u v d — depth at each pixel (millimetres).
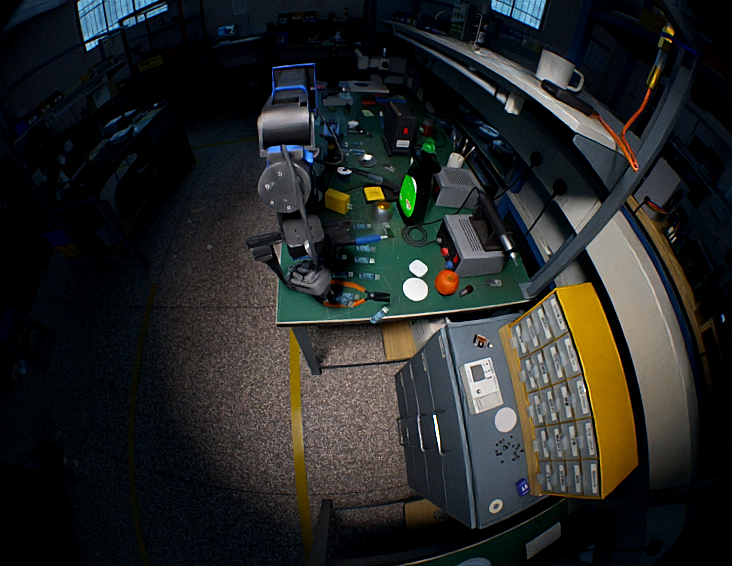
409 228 781
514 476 415
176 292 1414
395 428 1095
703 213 1336
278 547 690
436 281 646
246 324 1349
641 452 255
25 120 406
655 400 227
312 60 3134
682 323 235
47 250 1391
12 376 658
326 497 881
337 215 799
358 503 870
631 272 345
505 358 597
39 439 555
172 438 935
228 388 1141
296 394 1164
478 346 611
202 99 2846
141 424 932
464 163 1037
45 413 705
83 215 1279
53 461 525
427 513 720
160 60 2042
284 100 314
